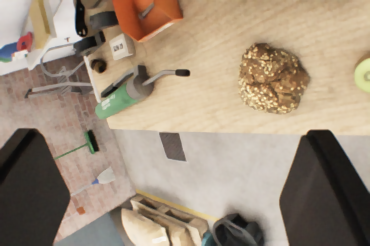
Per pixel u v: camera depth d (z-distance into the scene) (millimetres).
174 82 541
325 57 305
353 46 272
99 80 795
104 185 2885
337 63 296
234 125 466
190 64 489
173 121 592
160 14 490
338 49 288
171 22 458
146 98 638
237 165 1731
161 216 2579
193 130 553
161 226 2410
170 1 439
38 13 784
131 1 530
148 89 580
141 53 587
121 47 598
